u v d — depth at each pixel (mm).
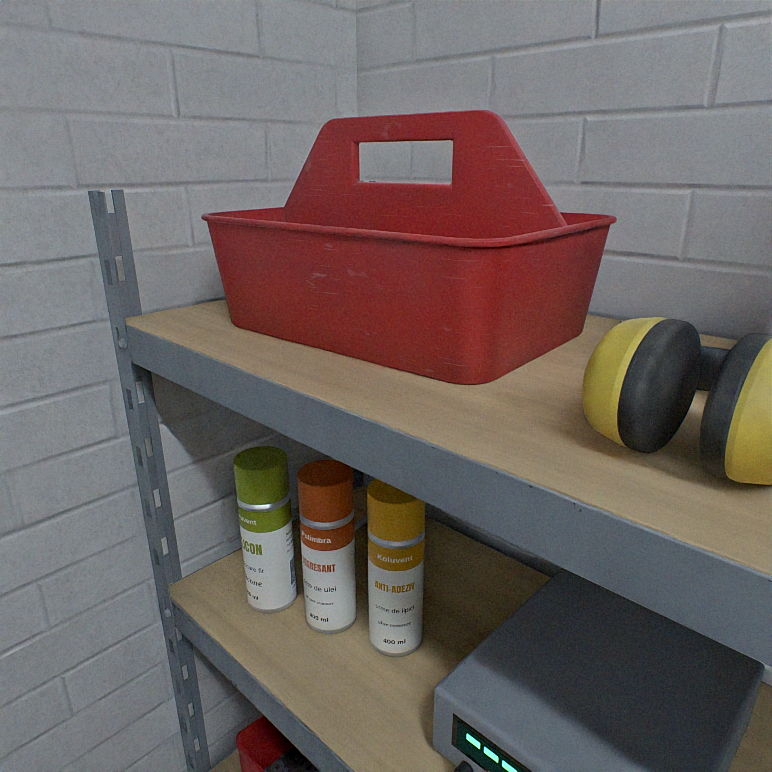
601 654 598
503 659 592
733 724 524
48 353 679
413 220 593
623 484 337
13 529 698
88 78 640
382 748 602
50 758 807
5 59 584
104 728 857
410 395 464
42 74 609
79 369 708
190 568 897
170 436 818
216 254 624
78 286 684
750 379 296
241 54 757
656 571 300
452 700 550
